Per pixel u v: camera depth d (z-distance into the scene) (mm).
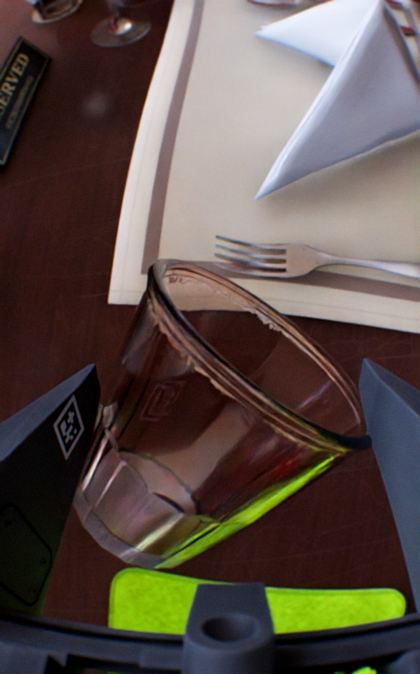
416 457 88
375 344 287
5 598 73
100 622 273
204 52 341
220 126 324
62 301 317
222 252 306
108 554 282
